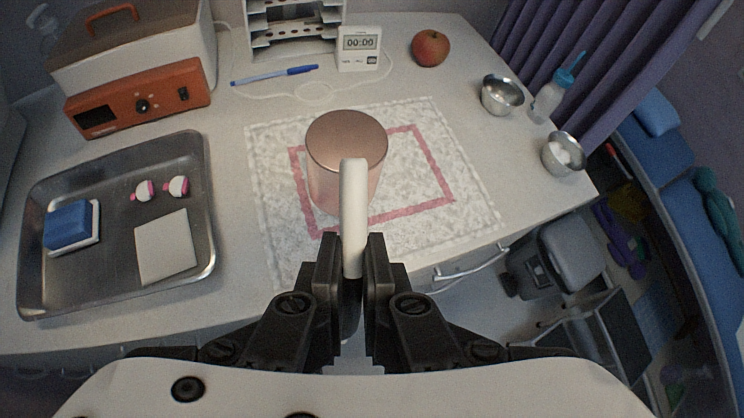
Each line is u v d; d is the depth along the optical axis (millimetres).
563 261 954
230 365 54
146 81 311
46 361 364
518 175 430
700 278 639
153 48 300
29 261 220
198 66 336
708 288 611
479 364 58
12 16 236
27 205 238
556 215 417
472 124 466
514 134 473
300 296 76
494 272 1284
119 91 300
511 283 1229
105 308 246
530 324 1180
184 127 382
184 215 316
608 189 1277
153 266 279
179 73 327
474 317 1170
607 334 818
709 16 238
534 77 585
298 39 506
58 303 228
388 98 464
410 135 427
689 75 900
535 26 544
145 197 309
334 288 80
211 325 269
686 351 901
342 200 103
